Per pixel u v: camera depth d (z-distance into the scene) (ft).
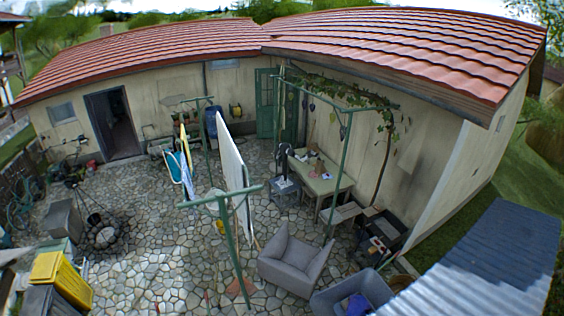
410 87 5.504
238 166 5.408
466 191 9.855
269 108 19.185
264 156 17.897
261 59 18.098
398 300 2.611
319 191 10.356
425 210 7.190
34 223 9.324
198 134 19.305
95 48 15.695
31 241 8.045
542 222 2.701
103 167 16.050
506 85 3.402
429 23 8.358
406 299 2.552
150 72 14.822
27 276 5.019
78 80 11.319
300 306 7.694
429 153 6.644
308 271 6.983
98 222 10.321
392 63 6.056
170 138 18.140
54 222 7.863
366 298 6.854
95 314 5.994
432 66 5.352
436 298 2.400
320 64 9.069
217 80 17.545
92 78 11.910
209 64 16.846
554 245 1.962
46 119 11.949
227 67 17.605
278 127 14.265
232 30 19.800
